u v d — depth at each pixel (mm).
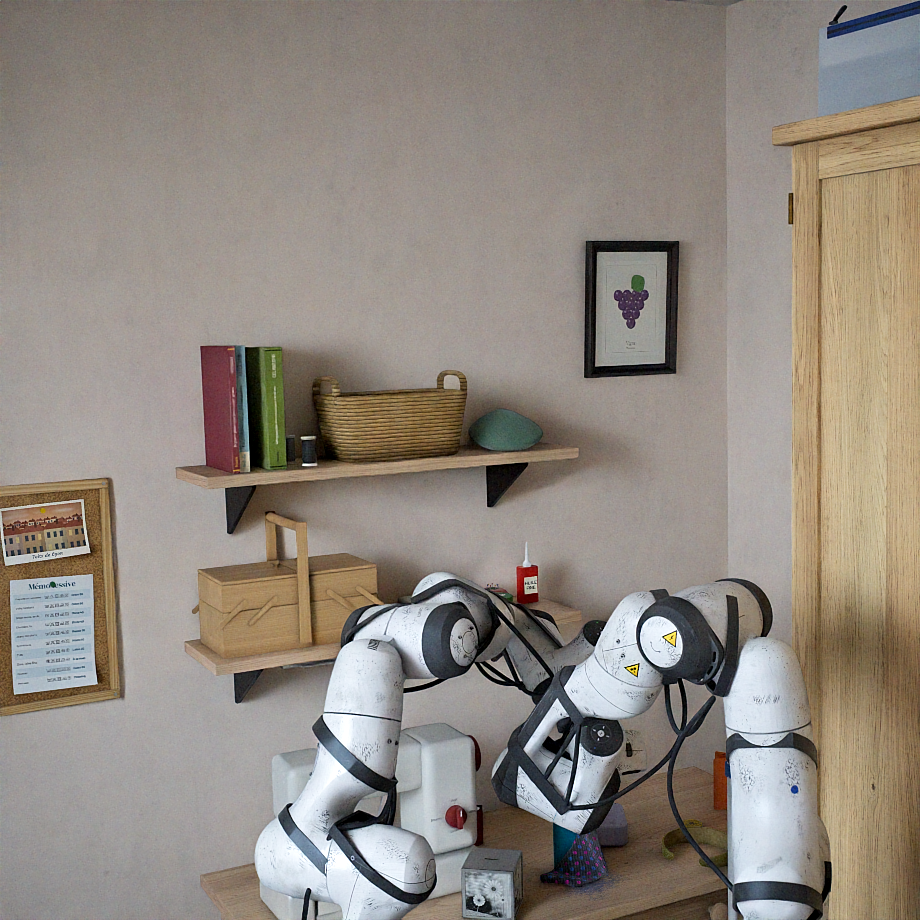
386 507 2732
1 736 2416
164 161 2463
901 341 1952
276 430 2420
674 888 2458
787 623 2984
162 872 2578
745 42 2967
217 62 2493
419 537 2773
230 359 2357
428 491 2773
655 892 2443
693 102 2998
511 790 1972
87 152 2398
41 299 2383
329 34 2589
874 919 2093
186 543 2544
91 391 2437
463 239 2761
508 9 2764
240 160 2529
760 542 3046
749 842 1676
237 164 2527
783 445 2951
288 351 2606
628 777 3075
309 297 2616
